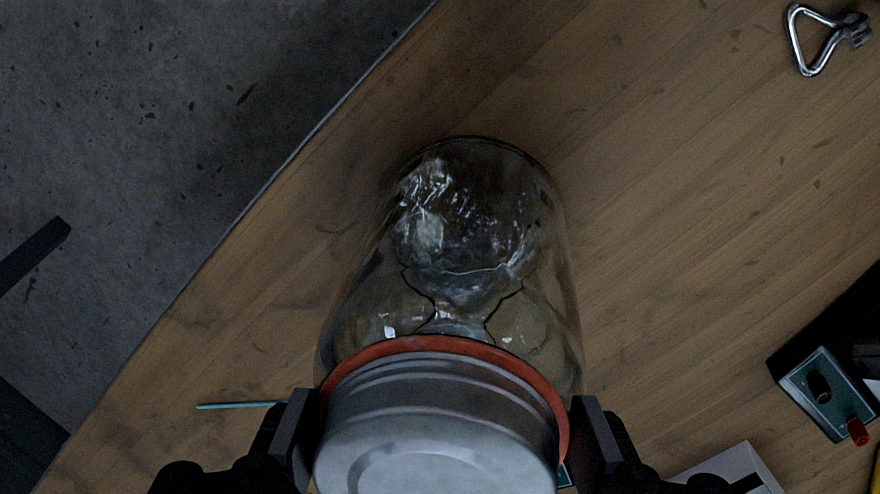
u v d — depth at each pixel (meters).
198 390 0.412
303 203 0.322
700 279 0.313
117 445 0.471
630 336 0.338
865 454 0.369
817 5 0.231
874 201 0.273
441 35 0.267
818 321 0.311
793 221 0.287
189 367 0.401
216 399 0.414
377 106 0.289
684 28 0.249
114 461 0.486
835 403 0.322
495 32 0.263
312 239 0.332
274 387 0.398
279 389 0.398
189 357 0.396
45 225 1.450
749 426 0.364
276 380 0.394
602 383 0.359
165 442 0.454
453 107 0.284
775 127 0.264
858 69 0.241
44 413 2.015
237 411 0.417
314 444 0.174
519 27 0.261
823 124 0.259
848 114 0.254
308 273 0.345
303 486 0.157
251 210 0.329
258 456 0.141
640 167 0.286
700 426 0.369
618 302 0.327
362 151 0.302
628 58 0.260
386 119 0.292
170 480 0.128
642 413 0.368
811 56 0.244
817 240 0.290
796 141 0.266
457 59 0.272
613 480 0.134
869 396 0.314
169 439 0.451
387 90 0.284
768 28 0.241
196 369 0.401
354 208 0.319
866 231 0.283
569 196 0.300
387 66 0.278
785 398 0.349
